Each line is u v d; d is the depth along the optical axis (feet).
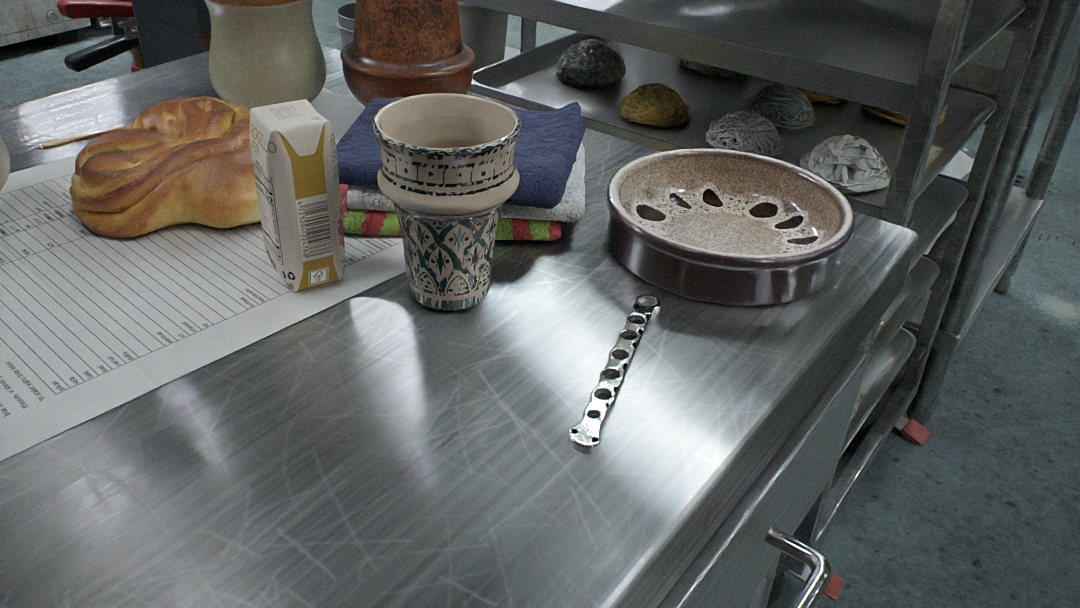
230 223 1.940
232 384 1.549
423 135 1.734
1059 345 5.803
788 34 3.280
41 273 1.811
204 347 1.629
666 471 1.413
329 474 1.380
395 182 1.590
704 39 2.977
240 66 2.343
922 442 4.529
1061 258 6.748
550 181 1.885
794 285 1.803
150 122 2.074
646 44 3.111
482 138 1.735
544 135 2.072
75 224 1.978
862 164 3.085
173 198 1.923
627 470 1.411
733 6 3.561
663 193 2.154
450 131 1.745
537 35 10.758
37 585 1.191
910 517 4.508
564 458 1.428
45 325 1.666
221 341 1.645
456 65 2.358
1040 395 5.364
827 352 1.733
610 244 1.969
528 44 4.244
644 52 4.295
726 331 1.736
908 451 4.912
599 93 3.822
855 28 3.374
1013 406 5.269
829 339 1.732
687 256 1.763
